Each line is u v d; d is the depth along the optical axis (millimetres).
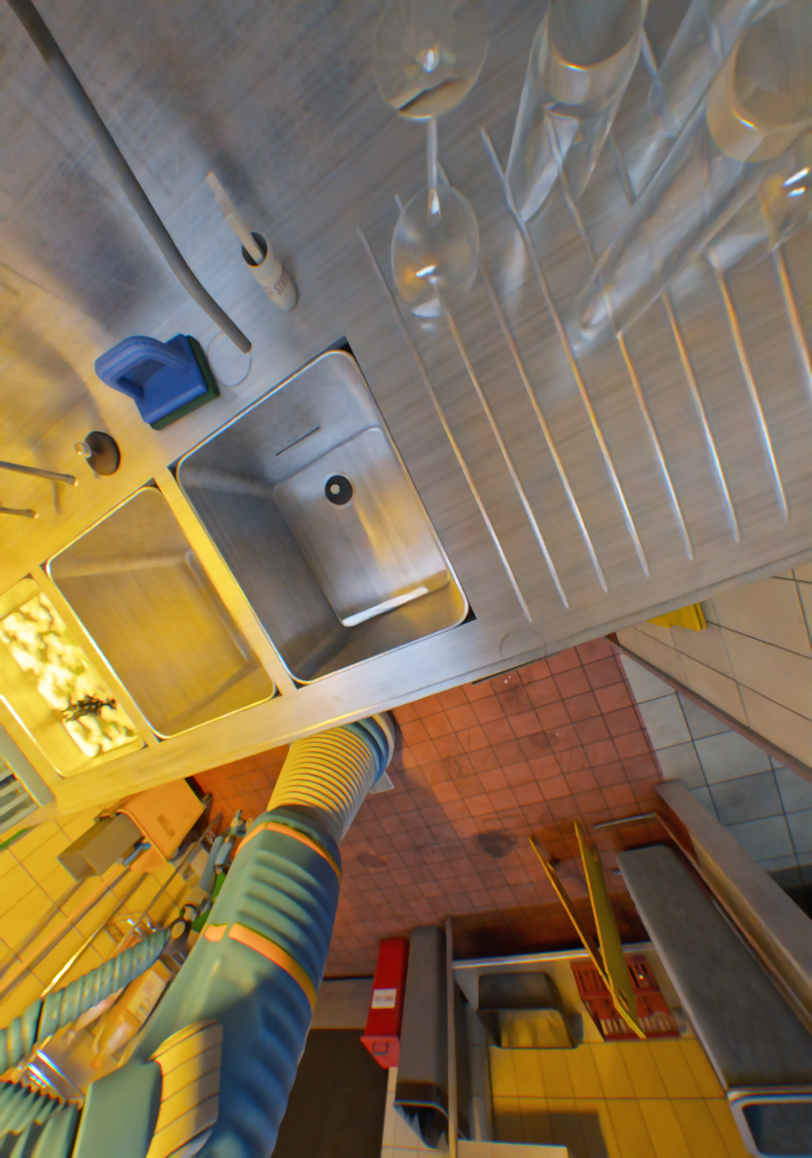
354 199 271
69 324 284
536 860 1529
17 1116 500
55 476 344
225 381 330
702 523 288
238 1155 403
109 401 358
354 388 382
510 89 235
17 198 199
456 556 335
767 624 461
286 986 559
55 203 209
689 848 1252
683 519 286
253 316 309
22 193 198
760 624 473
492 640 351
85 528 410
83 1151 306
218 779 1771
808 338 242
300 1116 1541
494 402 293
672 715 1230
